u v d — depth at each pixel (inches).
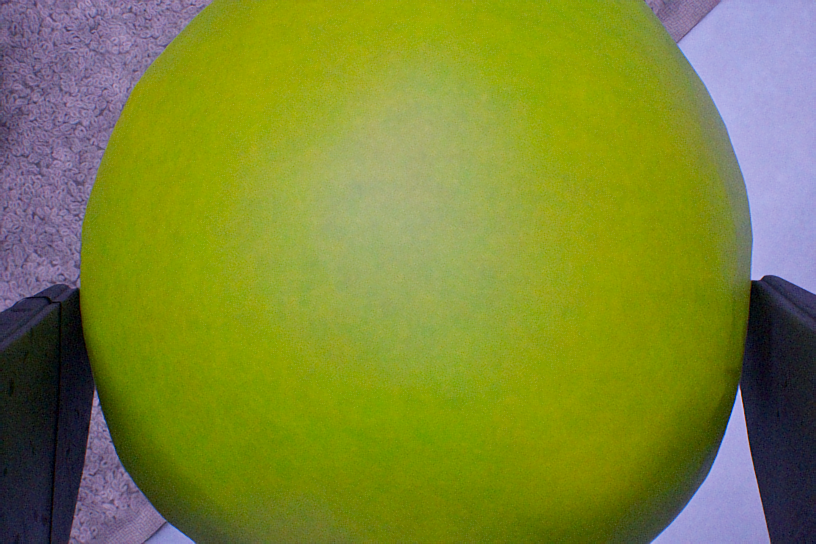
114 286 4.97
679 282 4.71
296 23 4.83
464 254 4.42
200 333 4.64
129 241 4.92
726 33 14.95
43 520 4.99
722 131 5.22
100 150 14.91
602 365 4.53
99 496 14.56
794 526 4.97
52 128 14.95
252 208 4.60
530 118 4.55
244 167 4.65
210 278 4.63
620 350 4.55
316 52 4.73
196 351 4.66
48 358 5.03
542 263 4.46
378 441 4.48
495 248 4.43
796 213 14.74
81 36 15.04
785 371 5.01
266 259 4.54
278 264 4.52
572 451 4.56
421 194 4.45
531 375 4.46
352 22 4.75
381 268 4.43
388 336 4.42
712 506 14.48
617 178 4.61
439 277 4.42
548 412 4.49
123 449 5.22
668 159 4.76
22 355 4.72
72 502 5.38
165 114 5.01
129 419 5.03
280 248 4.53
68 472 5.32
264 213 4.57
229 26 5.04
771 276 5.44
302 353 4.48
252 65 4.82
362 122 4.55
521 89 4.59
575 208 4.52
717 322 4.86
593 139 4.61
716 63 14.92
